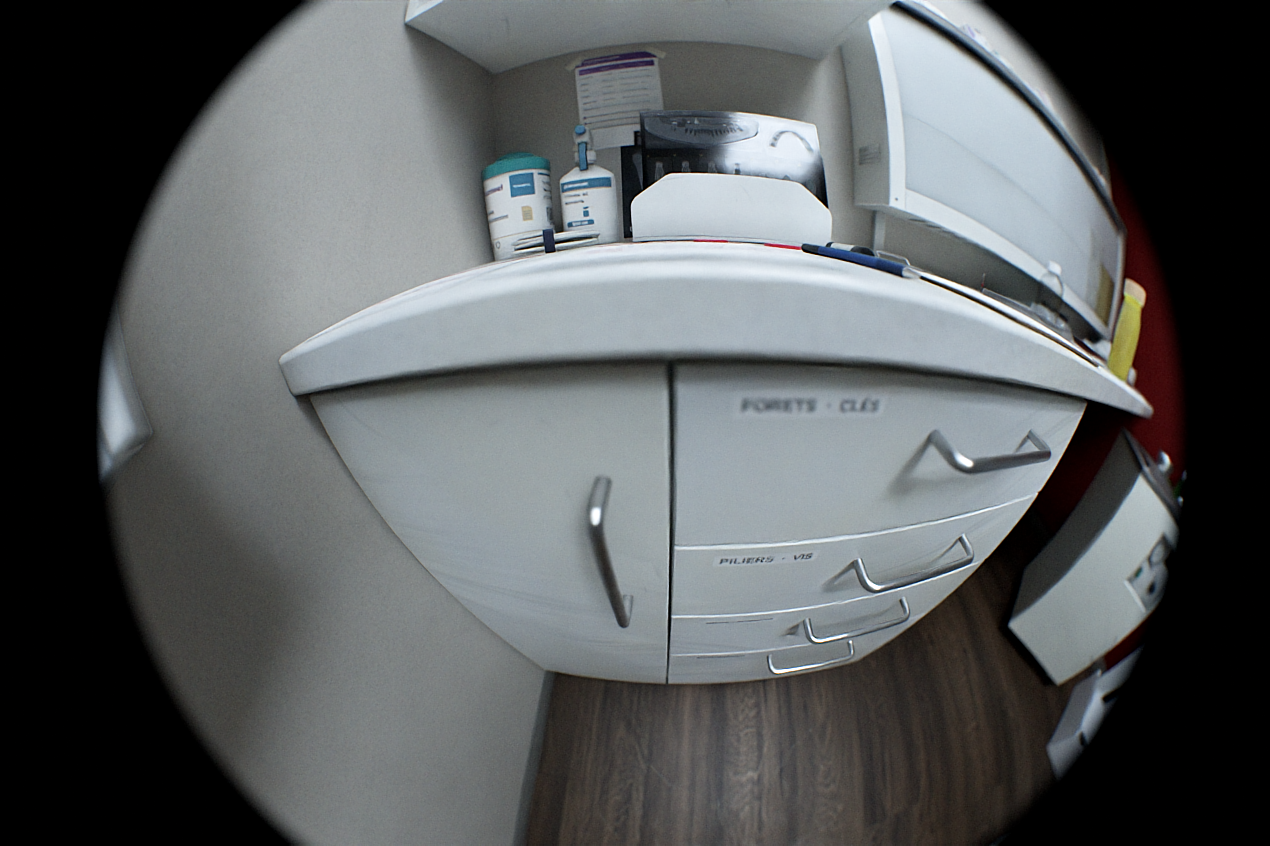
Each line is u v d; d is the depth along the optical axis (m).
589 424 0.161
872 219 0.408
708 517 0.197
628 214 0.366
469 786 0.223
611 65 0.292
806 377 0.135
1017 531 0.717
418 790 0.136
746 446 0.161
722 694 0.615
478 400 0.157
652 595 0.271
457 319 0.114
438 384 0.152
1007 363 0.093
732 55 0.261
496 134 0.372
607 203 0.398
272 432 0.130
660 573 0.244
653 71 0.299
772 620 0.306
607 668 0.509
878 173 0.299
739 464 0.169
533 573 0.267
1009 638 0.394
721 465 0.170
